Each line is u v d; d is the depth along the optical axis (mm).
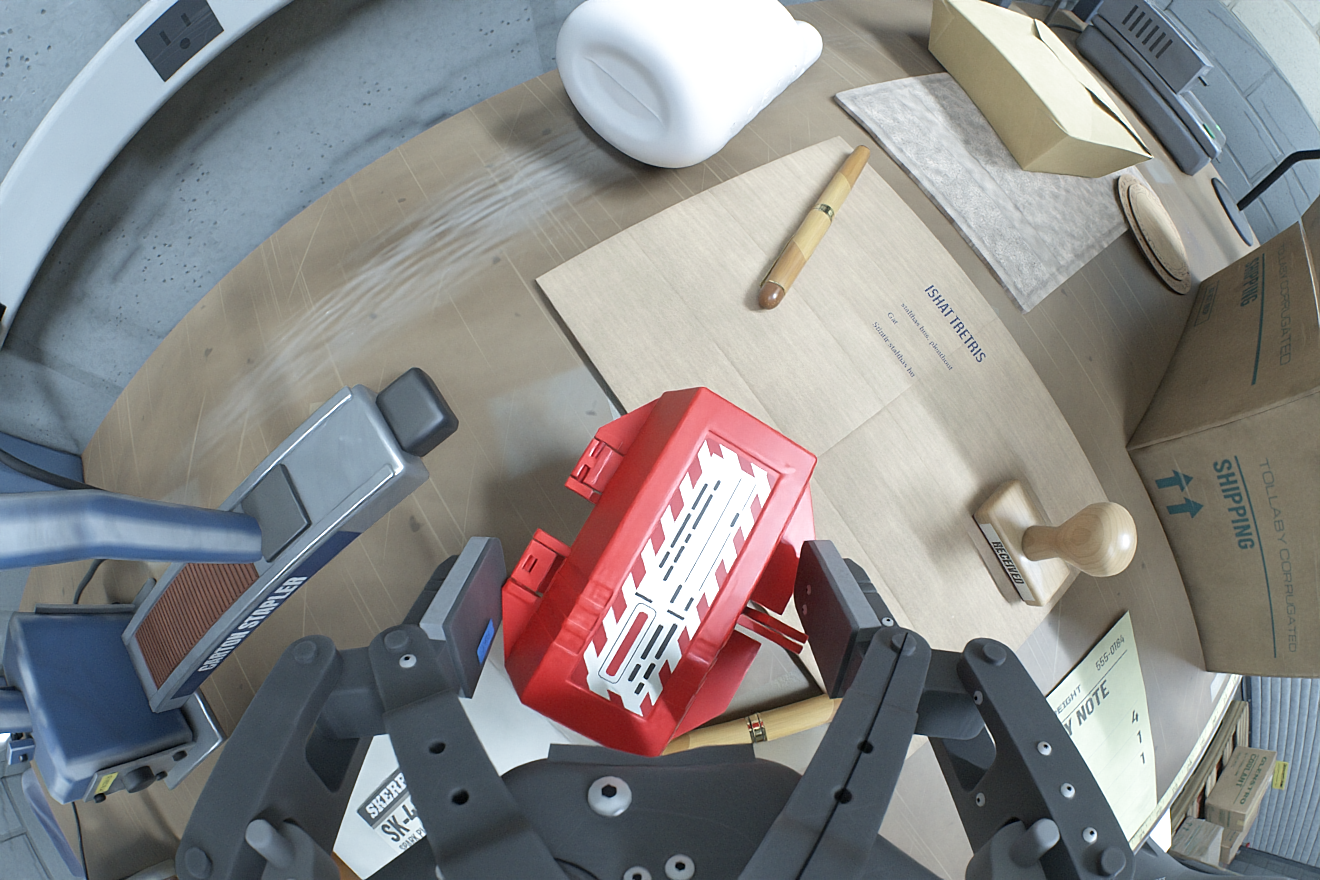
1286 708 751
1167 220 278
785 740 195
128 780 95
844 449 215
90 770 68
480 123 244
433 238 228
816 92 267
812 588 115
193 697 166
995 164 265
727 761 63
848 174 231
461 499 205
